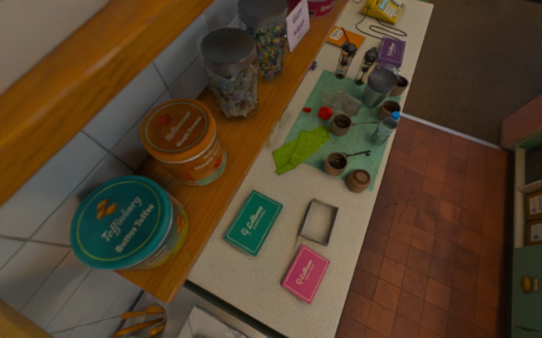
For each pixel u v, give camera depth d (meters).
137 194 0.329
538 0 2.922
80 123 0.124
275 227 0.791
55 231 0.340
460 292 1.498
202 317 0.651
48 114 0.109
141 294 0.655
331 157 0.873
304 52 0.596
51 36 0.121
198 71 0.492
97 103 0.128
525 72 2.395
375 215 1.719
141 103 0.389
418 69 2.405
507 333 1.390
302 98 1.048
